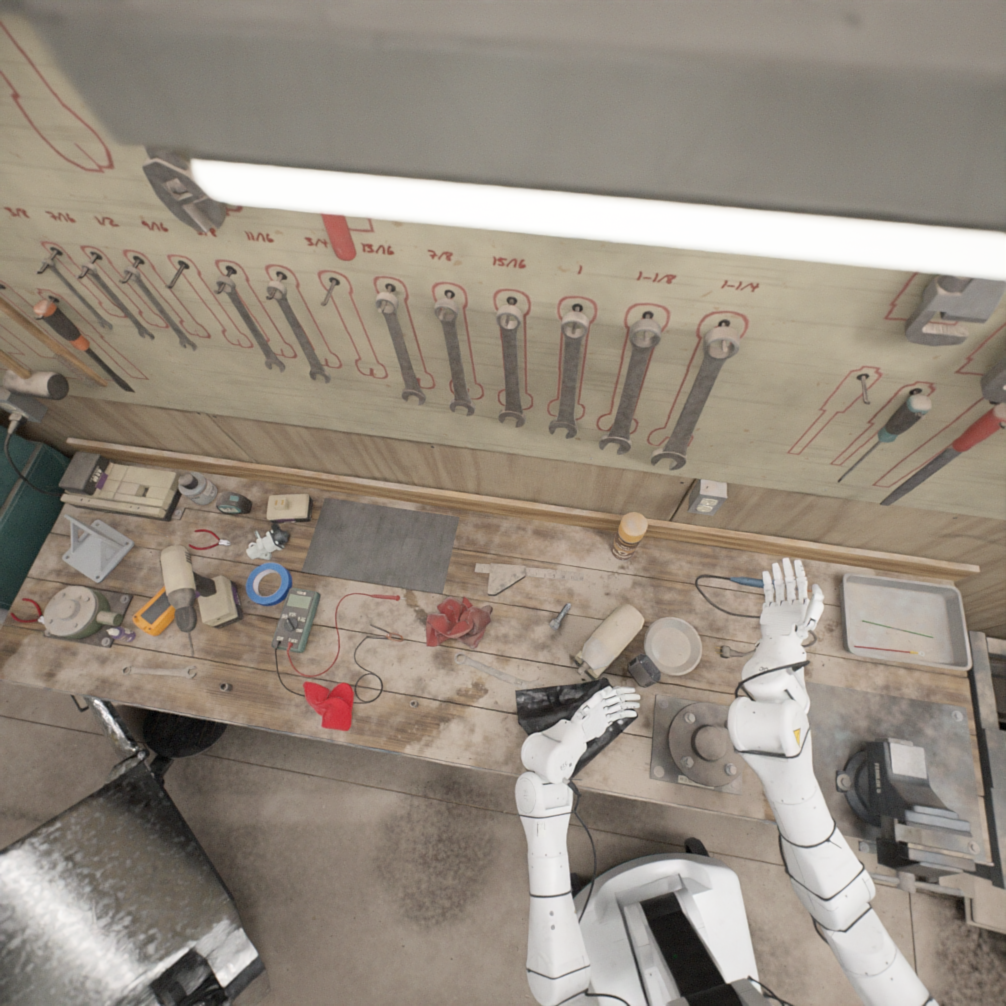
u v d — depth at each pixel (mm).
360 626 1516
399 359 950
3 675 1495
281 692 1457
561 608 1519
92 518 1664
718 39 115
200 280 904
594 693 1366
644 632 1487
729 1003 1189
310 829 2132
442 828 2120
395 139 143
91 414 1513
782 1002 1080
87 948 1347
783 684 850
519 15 121
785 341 814
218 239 814
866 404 913
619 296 788
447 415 1169
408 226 736
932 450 999
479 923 2002
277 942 1999
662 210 155
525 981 1935
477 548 1592
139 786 1607
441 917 2012
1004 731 1589
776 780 843
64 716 2317
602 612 1511
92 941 1357
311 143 148
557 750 1114
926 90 114
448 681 1455
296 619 1488
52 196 791
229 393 1237
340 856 2095
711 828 2093
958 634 1430
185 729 2183
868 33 115
